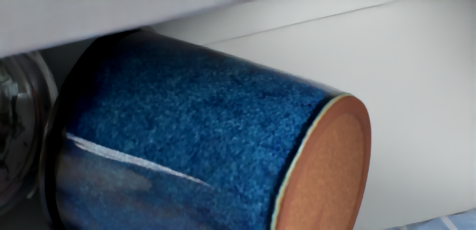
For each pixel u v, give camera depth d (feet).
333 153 1.657
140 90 1.647
